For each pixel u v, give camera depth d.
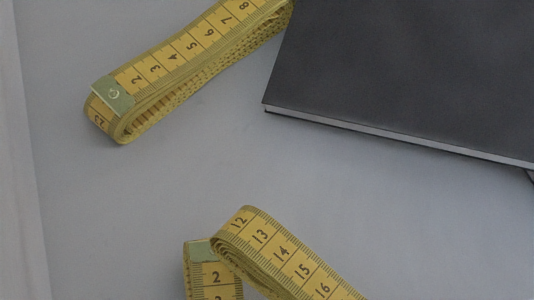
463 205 0.542
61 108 0.560
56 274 0.519
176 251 0.526
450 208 0.541
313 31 0.564
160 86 0.544
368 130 0.548
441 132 0.535
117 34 0.581
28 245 0.521
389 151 0.554
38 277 0.517
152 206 0.537
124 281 0.519
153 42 0.580
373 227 0.535
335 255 0.528
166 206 0.537
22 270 0.501
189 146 0.552
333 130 0.559
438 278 0.524
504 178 0.549
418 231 0.535
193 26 0.563
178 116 0.560
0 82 0.550
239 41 0.567
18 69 0.569
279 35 0.584
